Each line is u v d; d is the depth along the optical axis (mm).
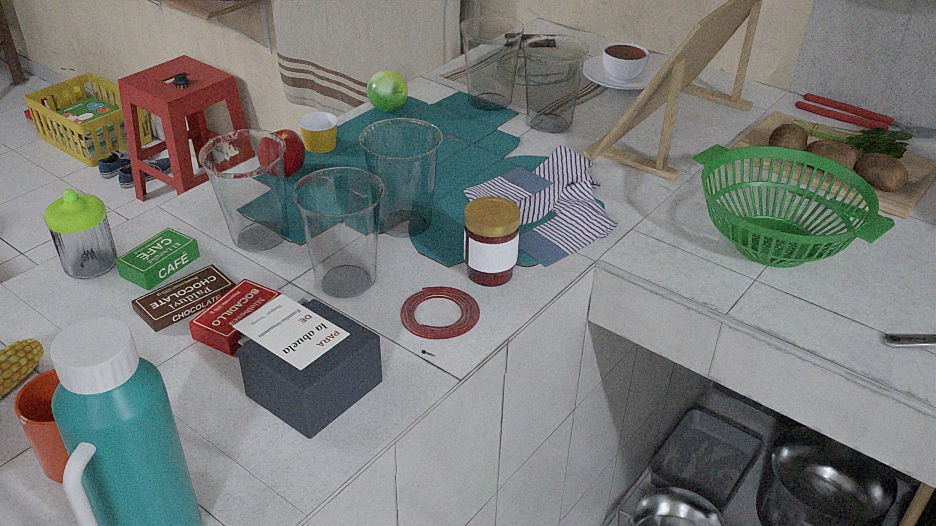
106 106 3350
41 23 3546
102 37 3281
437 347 1068
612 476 1757
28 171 3146
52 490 883
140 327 1089
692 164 1443
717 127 1551
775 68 1677
